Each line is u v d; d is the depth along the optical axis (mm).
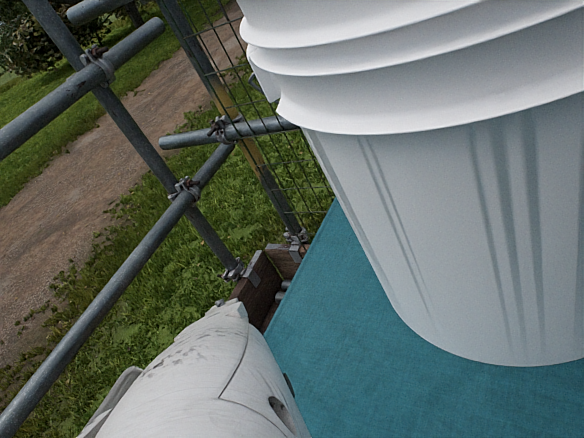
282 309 532
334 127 247
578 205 241
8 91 45419
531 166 223
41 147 16178
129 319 6150
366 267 526
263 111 9705
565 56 184
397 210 283
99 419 71
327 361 452
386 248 334
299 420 68
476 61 189
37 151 15906
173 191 1346
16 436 5347
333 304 505
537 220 249
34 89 33692
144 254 1176
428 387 389
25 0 994
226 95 1240
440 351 409
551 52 183
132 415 52
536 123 206
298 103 279
